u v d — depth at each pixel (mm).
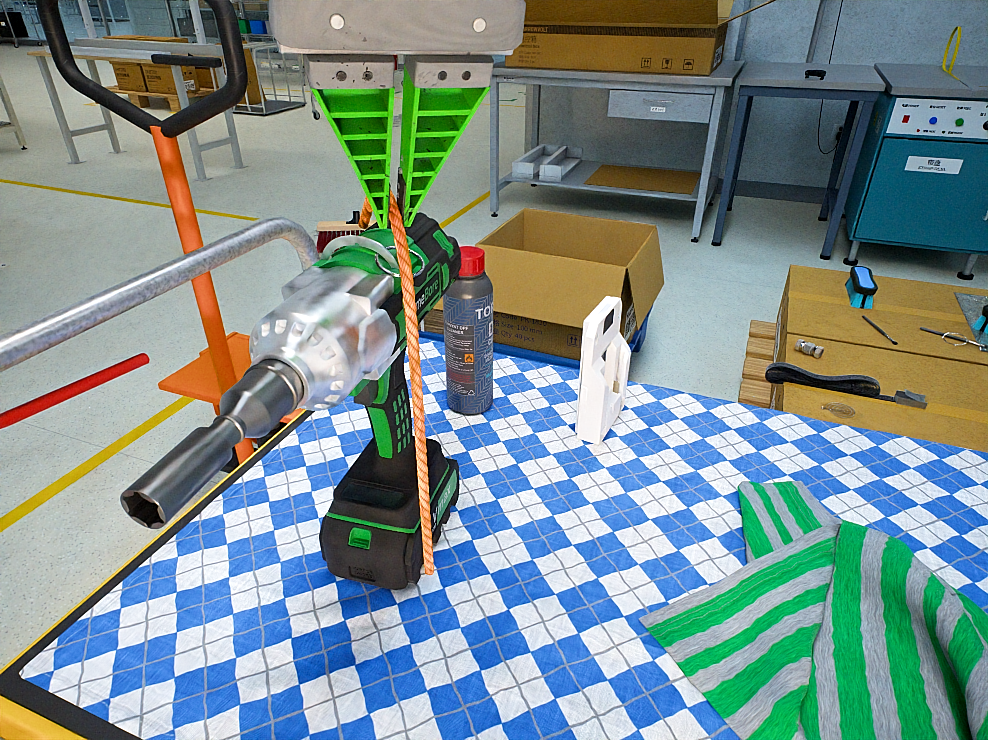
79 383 566
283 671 437
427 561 471
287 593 492
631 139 4255
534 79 3344
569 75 3242
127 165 4822
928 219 2913
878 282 2092
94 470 1850
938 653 429
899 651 447
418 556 492
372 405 463
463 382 668
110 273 3074
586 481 600
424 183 354
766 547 517
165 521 261
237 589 495
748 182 4102
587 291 1915
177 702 419
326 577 505
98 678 433
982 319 1792
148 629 465
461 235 3535
